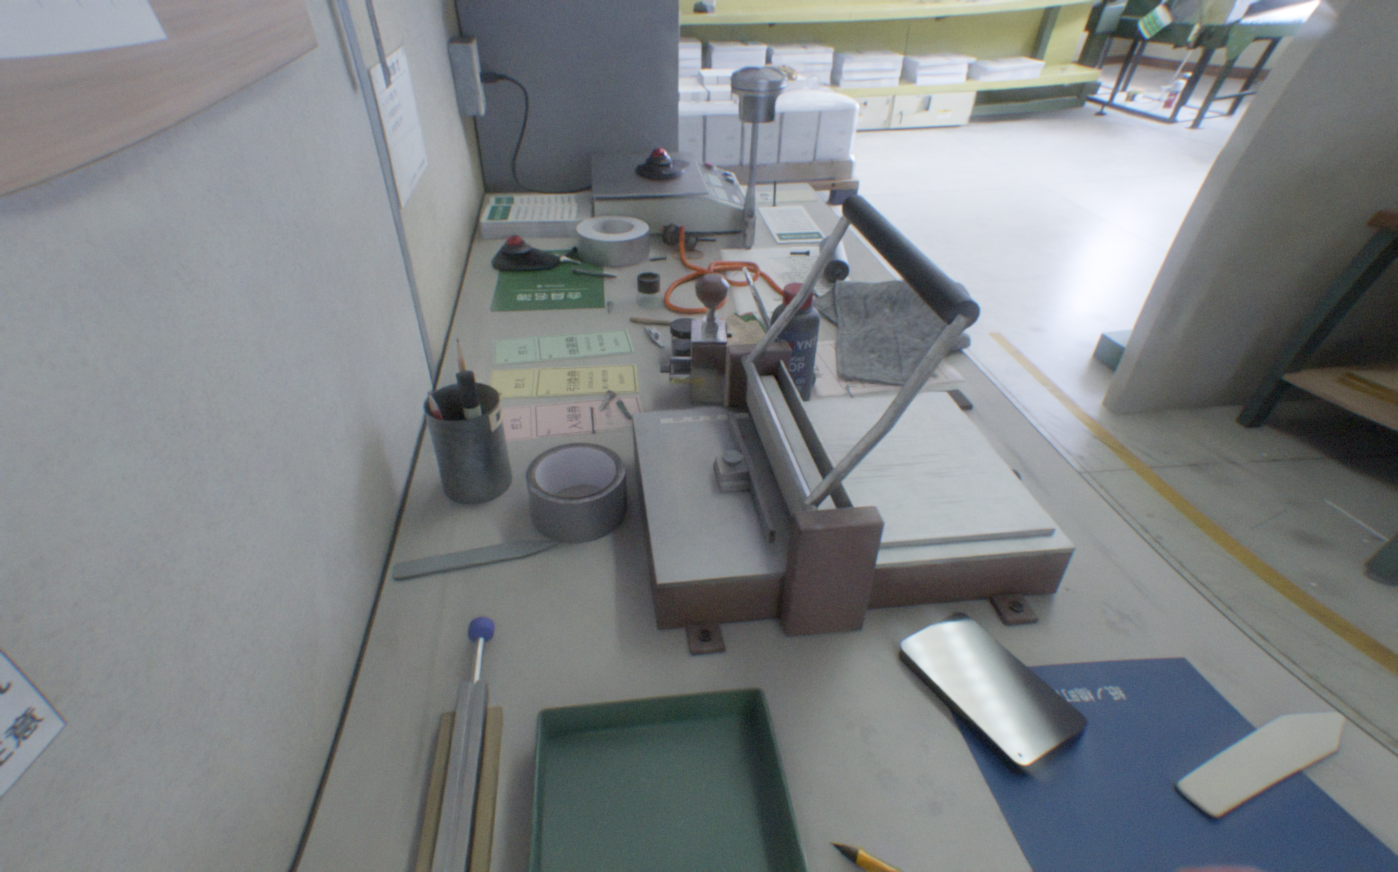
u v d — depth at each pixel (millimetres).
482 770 533
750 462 728
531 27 1534
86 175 358
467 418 754
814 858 500
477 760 532
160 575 377
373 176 797
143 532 366
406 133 957
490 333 1111
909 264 577
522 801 529
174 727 387
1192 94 6180
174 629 386
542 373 1014
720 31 5435
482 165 1704
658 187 1414
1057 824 524
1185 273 2205
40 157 311
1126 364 2407
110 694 346
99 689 341
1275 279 2259
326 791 539
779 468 704
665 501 703
